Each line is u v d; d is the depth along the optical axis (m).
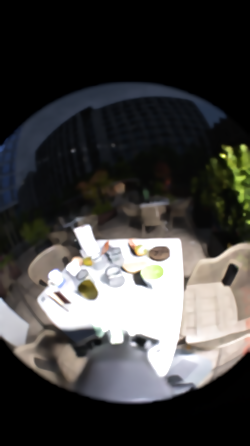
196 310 0.453
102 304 0.374
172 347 0.168
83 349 0.073
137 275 0.494
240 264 0.391
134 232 2.857
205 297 0.507
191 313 0.466
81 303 0.385
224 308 0.353
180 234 2.206
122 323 0.279
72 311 0.343
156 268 0.417
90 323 0.292
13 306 0.787
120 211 6.379
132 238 2.551
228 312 0.309
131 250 0.710
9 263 1.581
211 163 0.772
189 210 3.814
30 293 1.266
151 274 0.394
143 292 0.397
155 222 1.925
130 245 0.720
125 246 0.777
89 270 0.602
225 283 0.731
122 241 0.863
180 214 2.188
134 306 0.332
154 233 2.536
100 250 0.806
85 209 10.295
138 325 0.262
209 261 0.545
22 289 1.354
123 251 0.721
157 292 0.380
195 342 0.264
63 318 0.304
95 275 0.552
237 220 0.633
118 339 0.224
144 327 0.249
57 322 0.278
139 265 0.515
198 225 2.249
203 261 0.562
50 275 0.473
